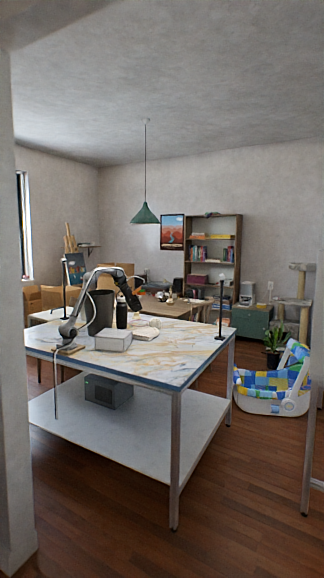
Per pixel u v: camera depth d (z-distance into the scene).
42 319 2.771
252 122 3.426
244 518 1.620
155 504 1.703
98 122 3.462
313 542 1.494
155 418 2.117
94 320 2.057
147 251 5.376
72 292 3.593
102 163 5.398
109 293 2.250
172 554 1.435
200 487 1.819
